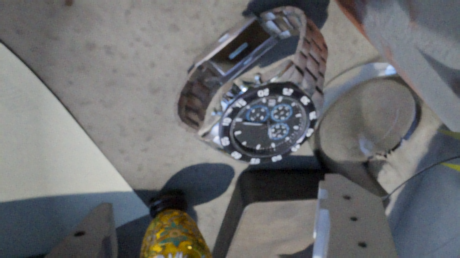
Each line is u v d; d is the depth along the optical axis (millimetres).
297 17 196
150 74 208
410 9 137
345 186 111
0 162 203
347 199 105
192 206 277
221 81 221
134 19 188
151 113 221
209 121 164
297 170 300
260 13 213
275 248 344
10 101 187
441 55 126
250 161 176
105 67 196
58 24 176
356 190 110
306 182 287
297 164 296
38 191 221
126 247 275
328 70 254
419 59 140
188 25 201
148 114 221
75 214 238
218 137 166
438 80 132
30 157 207
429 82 140
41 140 203
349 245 86
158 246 219
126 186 243
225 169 269
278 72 160
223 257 276
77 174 224
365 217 97
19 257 231
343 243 86
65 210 234
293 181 283
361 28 194
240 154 171
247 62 222
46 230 232
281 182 277
